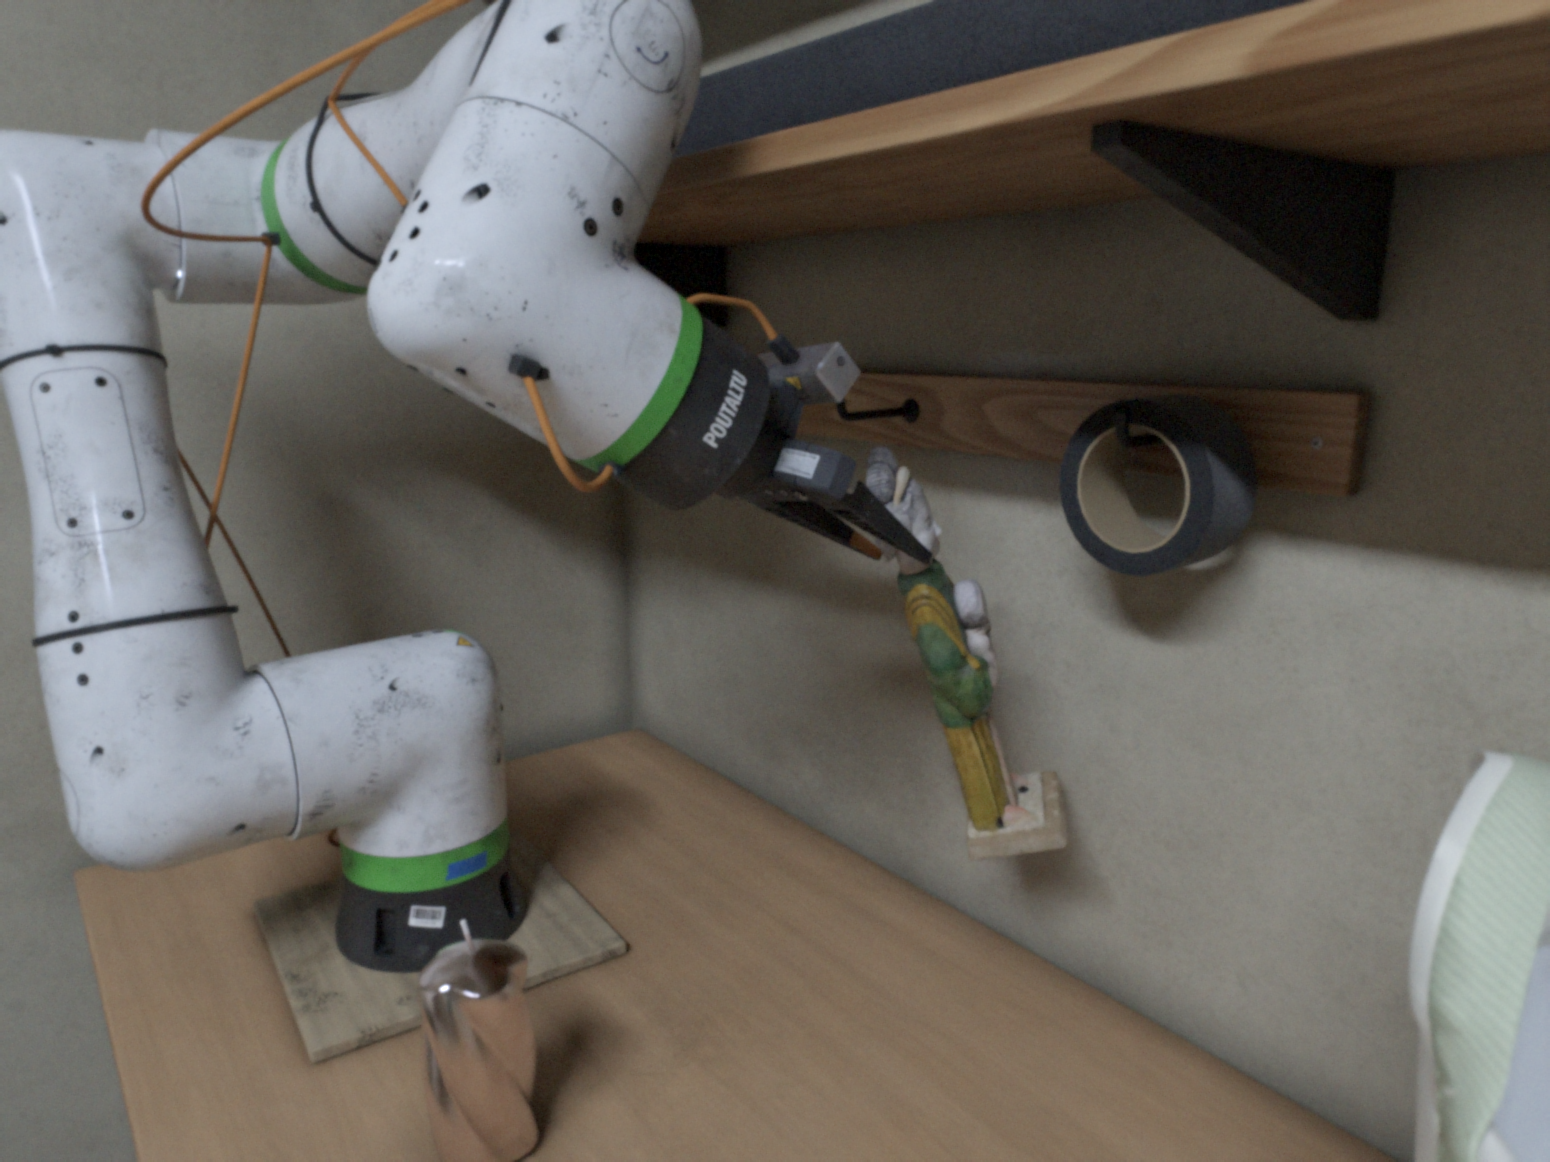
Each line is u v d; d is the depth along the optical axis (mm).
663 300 526
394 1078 739
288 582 1122
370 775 784
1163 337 715
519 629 1292
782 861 1039
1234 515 634
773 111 622
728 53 1047
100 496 710
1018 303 807
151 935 915
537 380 497
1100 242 743
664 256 1051
